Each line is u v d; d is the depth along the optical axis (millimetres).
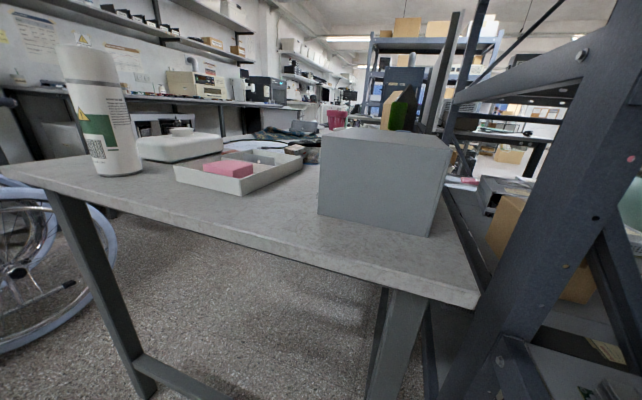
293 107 5614
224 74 3329
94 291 551
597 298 470
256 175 392
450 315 958
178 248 1480
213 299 1127
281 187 423
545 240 314
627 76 240
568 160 301
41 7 1701
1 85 1541
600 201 275
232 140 822
